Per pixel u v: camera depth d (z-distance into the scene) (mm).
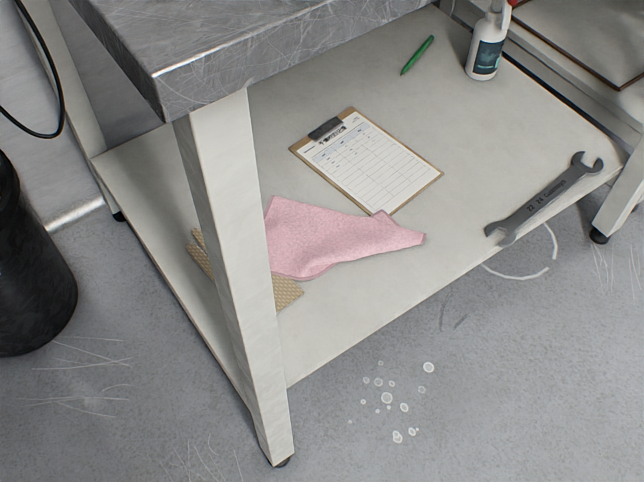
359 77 1238
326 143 1133
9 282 975
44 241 1043
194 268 988
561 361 1105
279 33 298
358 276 976
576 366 1099
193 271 985
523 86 1217
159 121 1269
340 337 917
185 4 301
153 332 1148
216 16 295
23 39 990
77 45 1050
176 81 282
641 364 1100
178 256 1001
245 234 488
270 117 1178
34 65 1031
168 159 1121
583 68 1243
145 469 1008
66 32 1023
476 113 1177
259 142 1141
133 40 286
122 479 1000
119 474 1004
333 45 325
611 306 1166
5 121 1070
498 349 1120
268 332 632
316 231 1023
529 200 1057
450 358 1111
